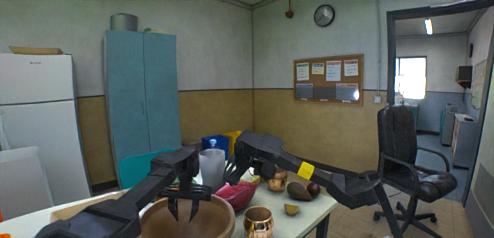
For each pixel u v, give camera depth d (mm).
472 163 1636
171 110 2391
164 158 442
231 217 546
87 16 1944
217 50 3268
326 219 828
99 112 2210
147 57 2118
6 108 1210
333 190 430
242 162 557
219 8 3182
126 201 293
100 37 2096
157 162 426
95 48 2078
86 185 1682
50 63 1375
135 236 243
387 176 1540
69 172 1567
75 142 1596
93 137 2185
